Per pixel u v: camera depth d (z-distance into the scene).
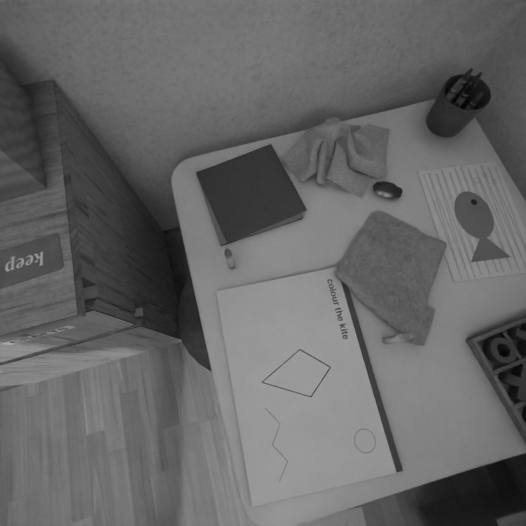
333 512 0.450
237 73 0.535
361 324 0.528
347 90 0.640
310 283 0.544
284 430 0.475
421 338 0.503
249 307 0.532
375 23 0.520
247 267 0.560
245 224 0.578
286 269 0.558
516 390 0.474
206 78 0.527
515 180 0.665
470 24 0.576
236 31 0.469
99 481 0.875
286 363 0.505
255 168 0.613
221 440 0.903
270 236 0.577
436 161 0.623
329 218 0.587
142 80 0.499
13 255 0.378
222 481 0.872
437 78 0.681
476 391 0.496
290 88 0.596
